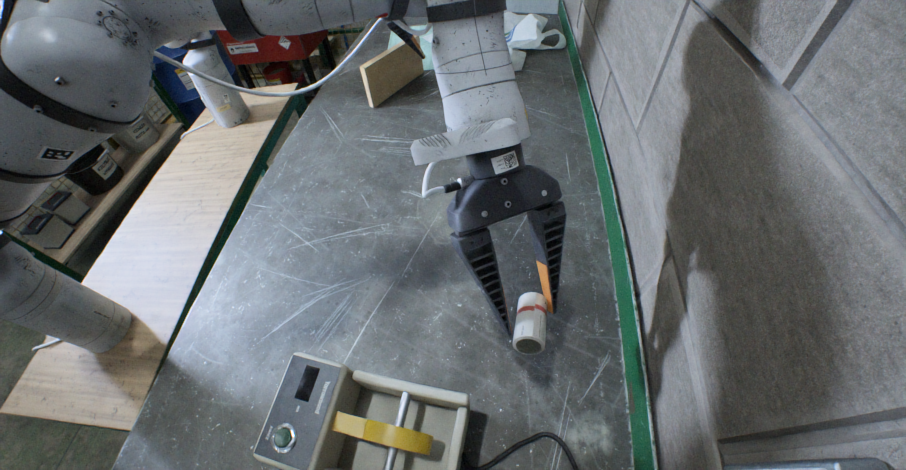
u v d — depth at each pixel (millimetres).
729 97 263
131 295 577
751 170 236
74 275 1423
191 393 435
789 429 182
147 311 556
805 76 187
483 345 475
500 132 243
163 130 1986
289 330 494
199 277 606
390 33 1095
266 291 534
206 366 459
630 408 405
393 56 791
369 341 483
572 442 393
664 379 351
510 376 447
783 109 205
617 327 479
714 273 278
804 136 187
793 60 192
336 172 692
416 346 477
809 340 175
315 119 811
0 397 1190
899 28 130
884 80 138
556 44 1002
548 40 1019
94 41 191
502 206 317
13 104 186
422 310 510
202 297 529
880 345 135
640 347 401
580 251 559
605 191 596
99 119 220
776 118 210
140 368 493
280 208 641
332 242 588
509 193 317
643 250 446
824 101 173
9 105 186
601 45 671
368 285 537
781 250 203
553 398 427
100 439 1105
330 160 715
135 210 715
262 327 497
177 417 415
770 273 212
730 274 256
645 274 435
